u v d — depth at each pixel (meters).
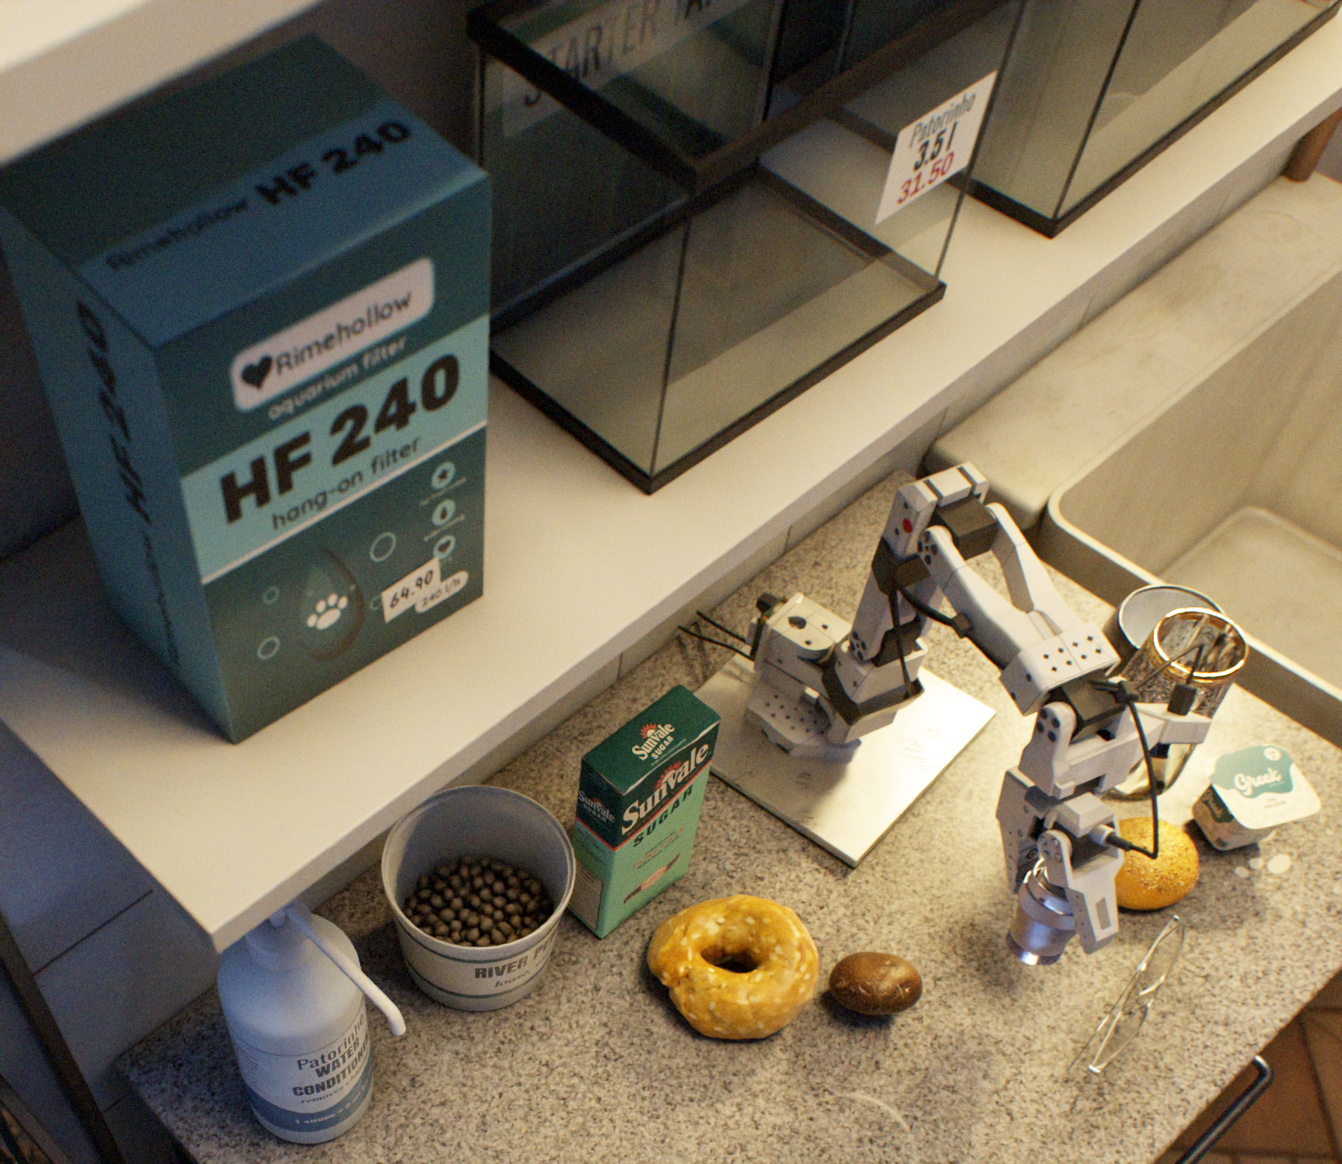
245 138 0.515
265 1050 0.884
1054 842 0.929
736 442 0.718
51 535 0.688
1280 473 1.681
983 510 0.929
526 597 0.670
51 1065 1.003
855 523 1.288
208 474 0.513
